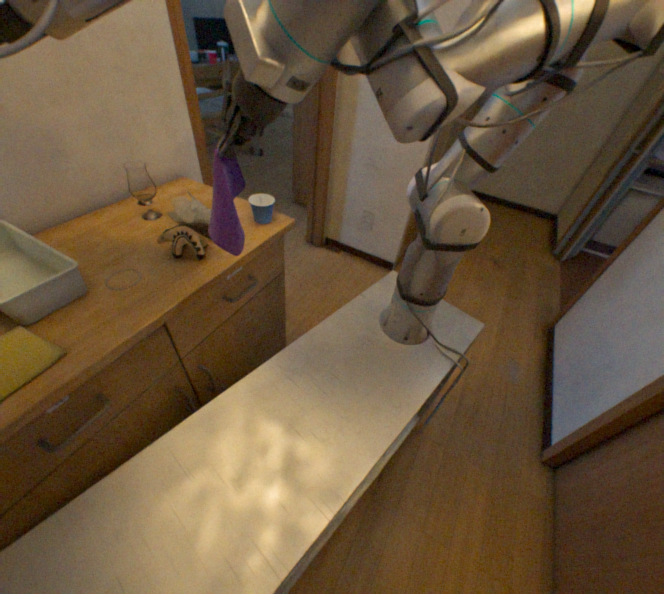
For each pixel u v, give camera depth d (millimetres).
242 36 357
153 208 930
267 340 1228
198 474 592
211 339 892
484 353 1832
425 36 352
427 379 794
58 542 504
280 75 375
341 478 611
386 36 360
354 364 805
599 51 2364
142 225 862
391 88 377
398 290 799
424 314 806
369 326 904
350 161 1975
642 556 841
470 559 1131
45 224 807
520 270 2480
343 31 343
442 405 1563
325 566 1079
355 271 2269
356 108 1769
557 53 406
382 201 2031
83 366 543
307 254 2360
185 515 545
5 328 583
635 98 2416
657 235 1343
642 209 2321
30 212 769
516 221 3083
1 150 681
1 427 462
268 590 487
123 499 553
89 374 553
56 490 632
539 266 2548
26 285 660
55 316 614
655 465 924
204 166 1167
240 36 359
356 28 352
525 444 1460
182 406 901
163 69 904
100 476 726
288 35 345
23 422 485
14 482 546
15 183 723
